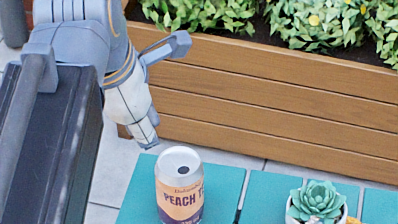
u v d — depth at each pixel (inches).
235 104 83.64
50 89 23.98
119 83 31.57
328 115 81.53
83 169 23.89
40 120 23.35
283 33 77.60
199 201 46.63
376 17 75.35
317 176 88.64
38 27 26.69
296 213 45.32
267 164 89.56
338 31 75.99
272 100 81.95
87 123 24.11
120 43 29.66
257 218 48.70
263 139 86.36
